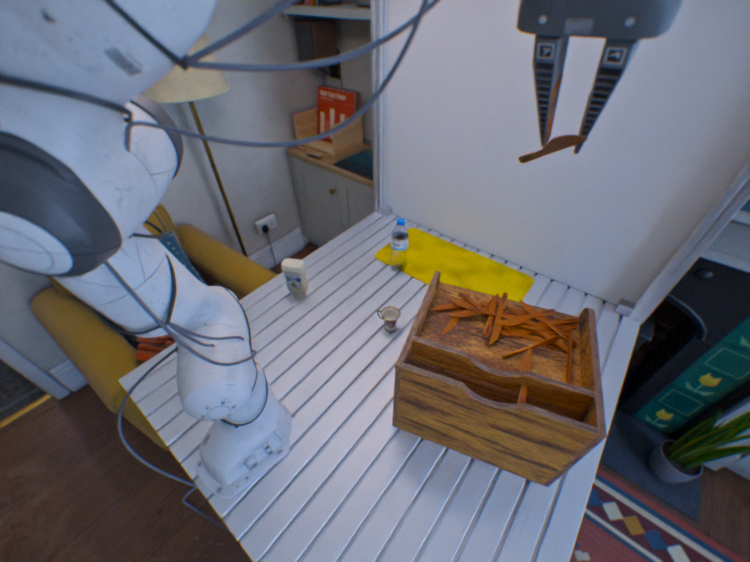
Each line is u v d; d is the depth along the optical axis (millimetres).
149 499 1410
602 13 247
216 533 1322
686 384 1383
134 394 868
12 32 190
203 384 465
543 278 1180
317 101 2206
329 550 630
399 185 1388
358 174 1888
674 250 899
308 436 785
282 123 2075
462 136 1101
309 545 643
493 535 644
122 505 1395
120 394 1104
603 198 939
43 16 183
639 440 1560
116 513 1374
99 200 270
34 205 235
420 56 1046
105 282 372
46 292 1419
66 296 1418
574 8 253
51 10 183
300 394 863
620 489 1415
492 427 631
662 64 726
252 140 1969
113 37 198
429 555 623
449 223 1330
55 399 1747
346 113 2046
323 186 2162
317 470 731
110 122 273
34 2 180
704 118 730
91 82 221
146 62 220
